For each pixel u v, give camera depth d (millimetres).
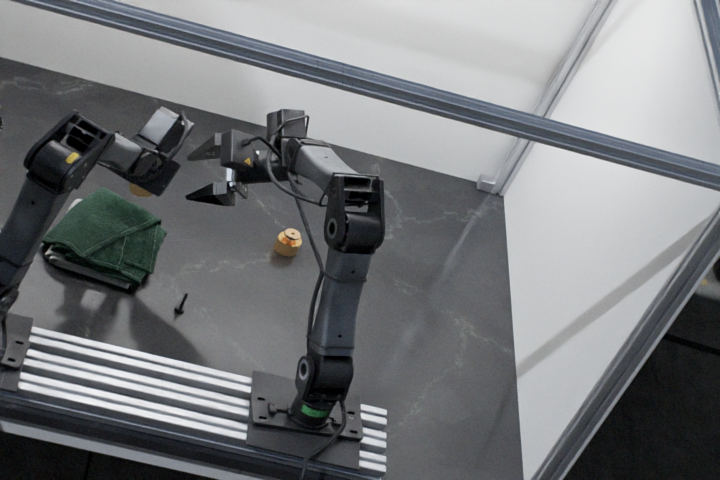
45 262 3434
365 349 3533
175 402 3218
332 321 3167
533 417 3450
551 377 3423
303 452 3204
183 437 3190
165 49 3855
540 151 3912
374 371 3493
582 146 2757
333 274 3144
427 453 3369
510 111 2733
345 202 3175
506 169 4015
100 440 3194
